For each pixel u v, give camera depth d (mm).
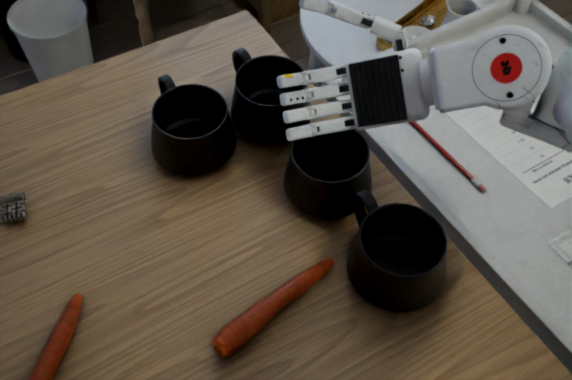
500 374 748
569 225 932
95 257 832
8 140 946
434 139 1025
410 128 1038
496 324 784
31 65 1967
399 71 779
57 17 2017
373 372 746
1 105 986
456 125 1043
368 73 791
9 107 984
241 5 2358
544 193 964
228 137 896
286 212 876
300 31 2278
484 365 754
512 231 924
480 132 1034
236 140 933
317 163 919
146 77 1027
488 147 1015
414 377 744
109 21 2292
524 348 767
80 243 844
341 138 892
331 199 833
